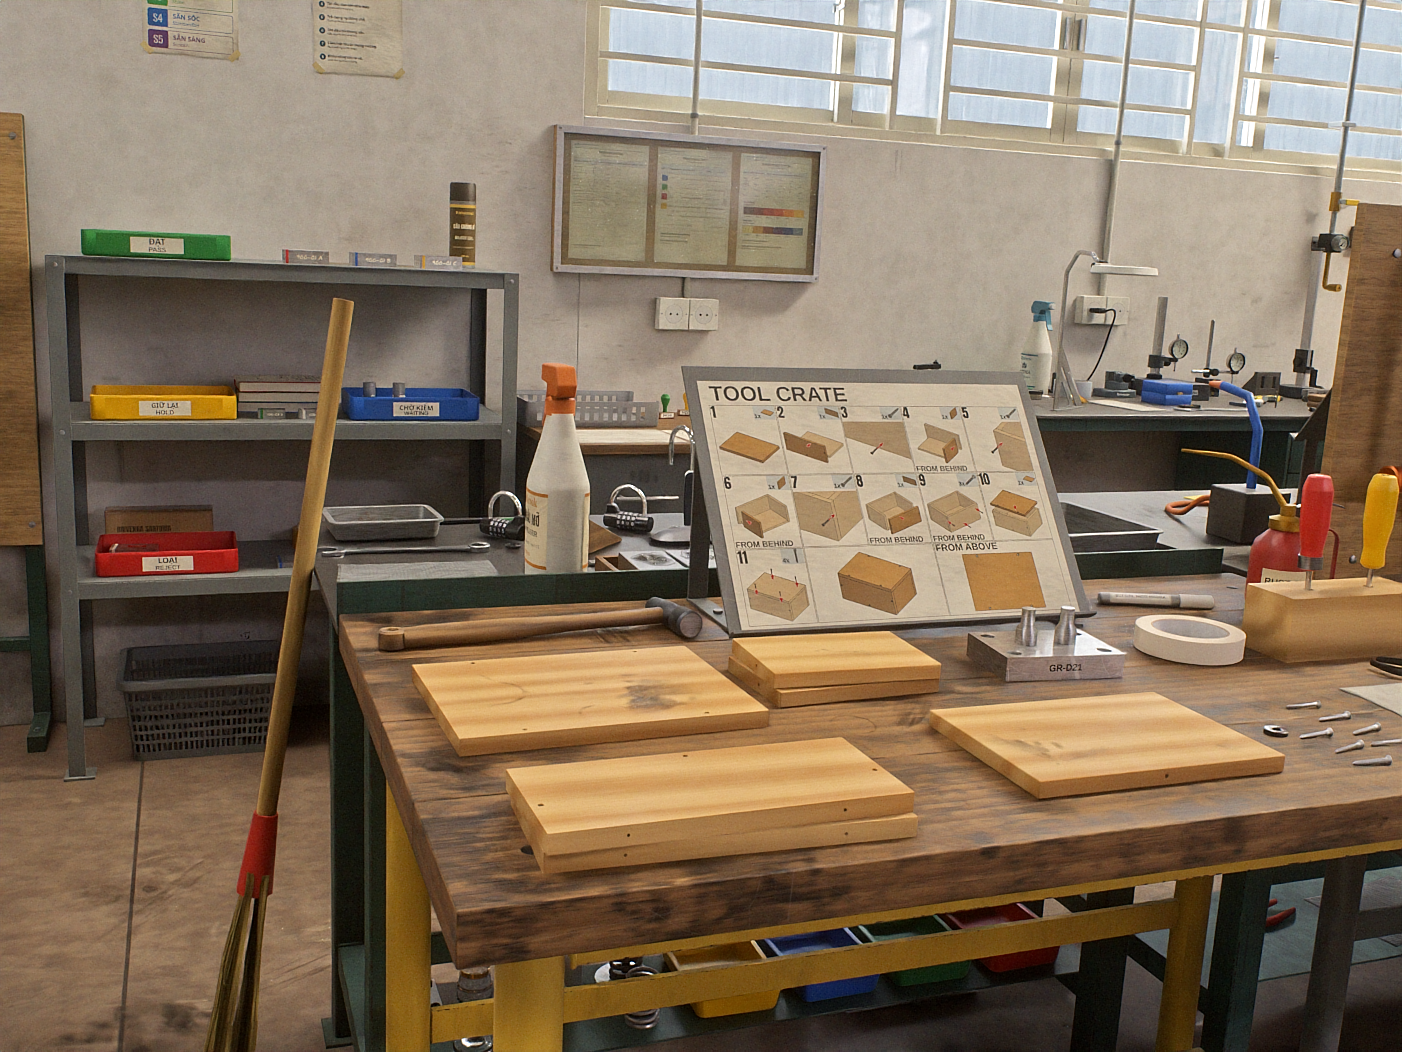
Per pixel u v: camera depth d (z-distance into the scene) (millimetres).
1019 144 4012
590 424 3386
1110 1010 2075
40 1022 2126
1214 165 4263
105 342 3261
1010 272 4077
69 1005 2175
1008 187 4017
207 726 3208
